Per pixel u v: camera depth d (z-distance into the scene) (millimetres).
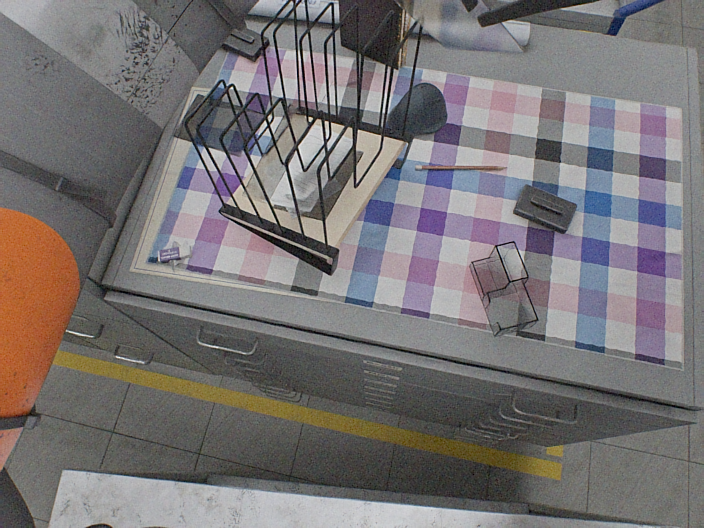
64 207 213
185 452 1700
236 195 980
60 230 213
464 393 1047
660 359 868
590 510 1594
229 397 1758
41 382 227
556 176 1000
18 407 215
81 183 218
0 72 186
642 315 896
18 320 203
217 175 1028
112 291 975
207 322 953
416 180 1008
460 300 918
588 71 1090
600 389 870
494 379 891
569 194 986
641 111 1048
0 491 342
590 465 1641
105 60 206
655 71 1085
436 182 1005
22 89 191
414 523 829
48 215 207
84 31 197
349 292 930
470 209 981
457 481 1639
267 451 1693
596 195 983
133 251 976
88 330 1413
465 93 1079
